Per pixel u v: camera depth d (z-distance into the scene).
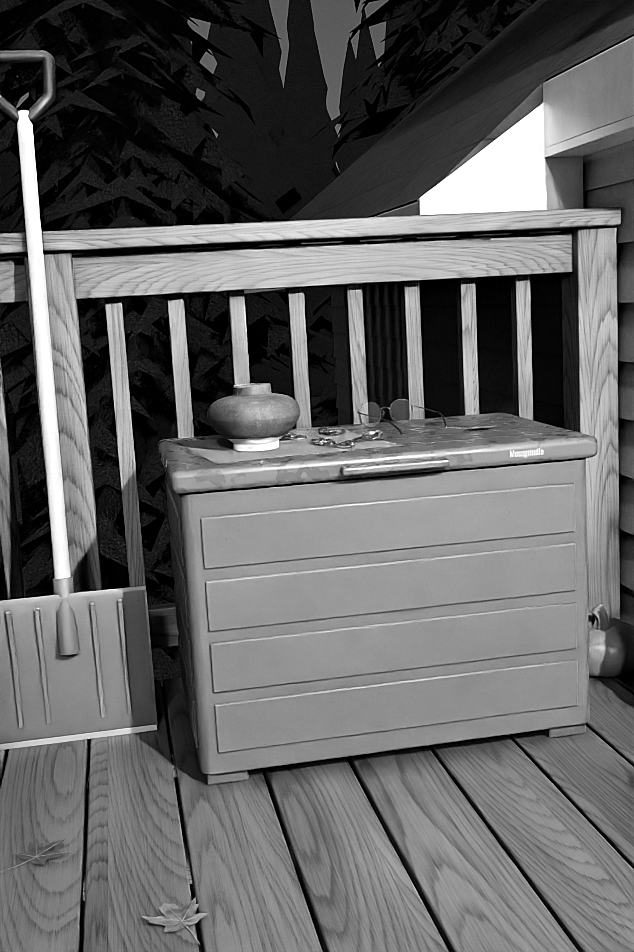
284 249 2.156
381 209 2.740
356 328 2.248
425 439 1.873
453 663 1.821
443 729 1.840
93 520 2.138
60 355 2.077
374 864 1.509
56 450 1.968
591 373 2.296
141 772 1.849
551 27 3.118
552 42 2.806
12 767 1.899
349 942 1.330
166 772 1.844
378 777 1.779
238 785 1.779
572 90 2.210
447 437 1.883
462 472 1.776
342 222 2.124
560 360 2.632
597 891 1.411
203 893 1.459
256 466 1.697
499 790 1.709
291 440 1.953
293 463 1.707
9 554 2.180
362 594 1.770
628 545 2.356
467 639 1.819
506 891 1.423
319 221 2.115
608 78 2.053
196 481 1.678
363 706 1.801
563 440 1.791
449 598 1.801
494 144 2.350
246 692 1.761
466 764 1.809
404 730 1.826
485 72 3.565
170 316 2.170
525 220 2.196
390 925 1.361
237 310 2.194
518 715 1.864
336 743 1.806
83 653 1.989
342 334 5.059
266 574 1.737
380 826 1.615
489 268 2.244
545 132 2.358
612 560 2.373
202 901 1.440
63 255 2.050
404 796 1.707
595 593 2.378
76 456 2.113
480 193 2.360
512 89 2.658
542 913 1.368
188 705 1.921
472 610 1.817
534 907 1.382
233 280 2.146
